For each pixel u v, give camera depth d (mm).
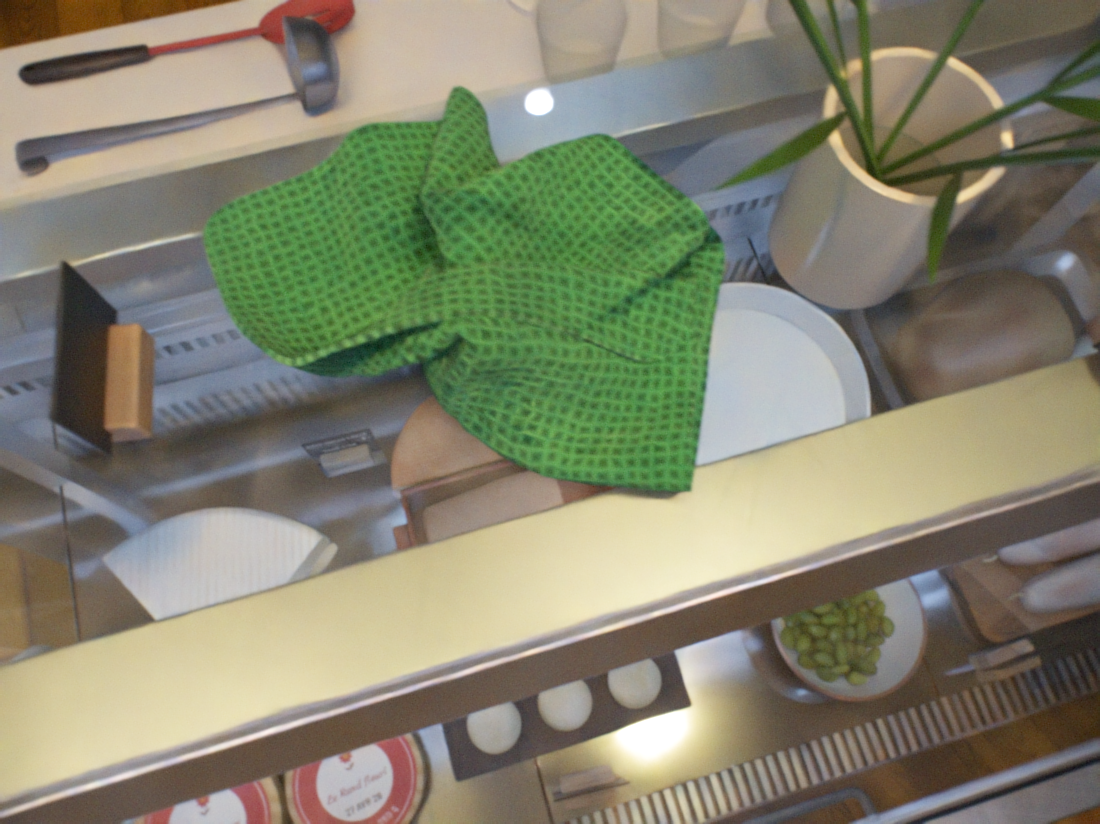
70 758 374
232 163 472
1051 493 425
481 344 366
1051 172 1113
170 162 851
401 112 877
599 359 397
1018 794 924
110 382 397
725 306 961
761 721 889
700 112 491
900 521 418
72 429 360
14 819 372
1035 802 922
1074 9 522
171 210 461
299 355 410
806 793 868
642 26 921
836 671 879
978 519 421
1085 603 884
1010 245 1077
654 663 869
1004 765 882
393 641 393
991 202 1096
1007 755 885
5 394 909
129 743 377
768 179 852
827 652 881
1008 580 924
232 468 959
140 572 881
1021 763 883
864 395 903
